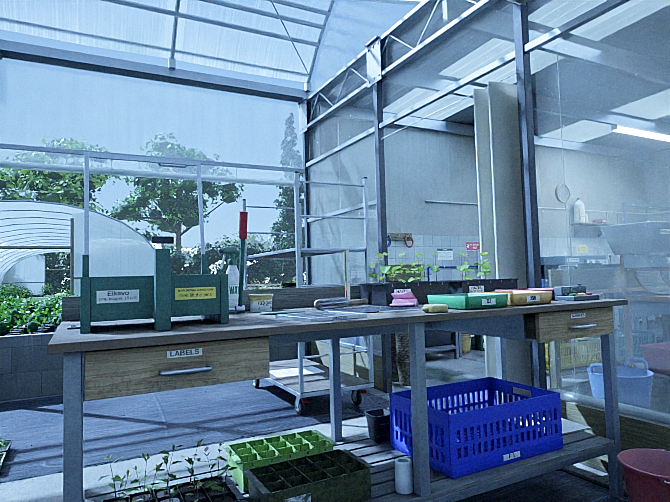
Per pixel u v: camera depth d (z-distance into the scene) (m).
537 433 1.950
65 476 1.148
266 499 1.478
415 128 6.323
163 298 1.333
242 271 1.602
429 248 6.307
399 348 4.312
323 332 2.178
